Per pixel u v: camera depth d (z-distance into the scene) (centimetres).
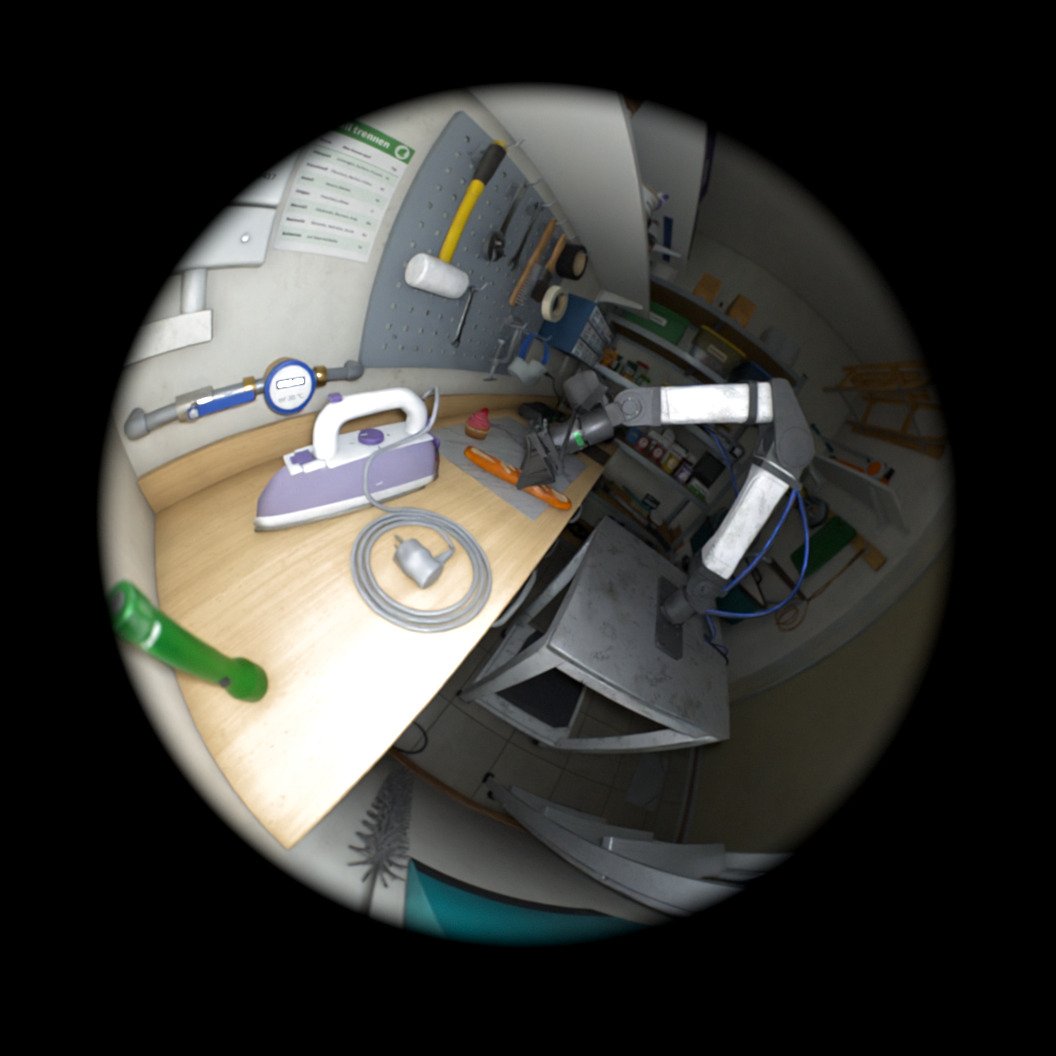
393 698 14.8
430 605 23.0
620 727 88.6
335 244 12.4
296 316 16.1
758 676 73.6
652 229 36.6
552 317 54.3
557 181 19.5
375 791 19.4
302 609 15.7
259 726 6.5
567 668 29.7
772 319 71.2
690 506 155.9
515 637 89.4
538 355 79.8
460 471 43.1
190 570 8.9
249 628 11.1
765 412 20.2
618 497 148.9
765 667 70.2
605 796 58.1
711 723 24.1
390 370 37.4
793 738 37.5
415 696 15.8
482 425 52.7
